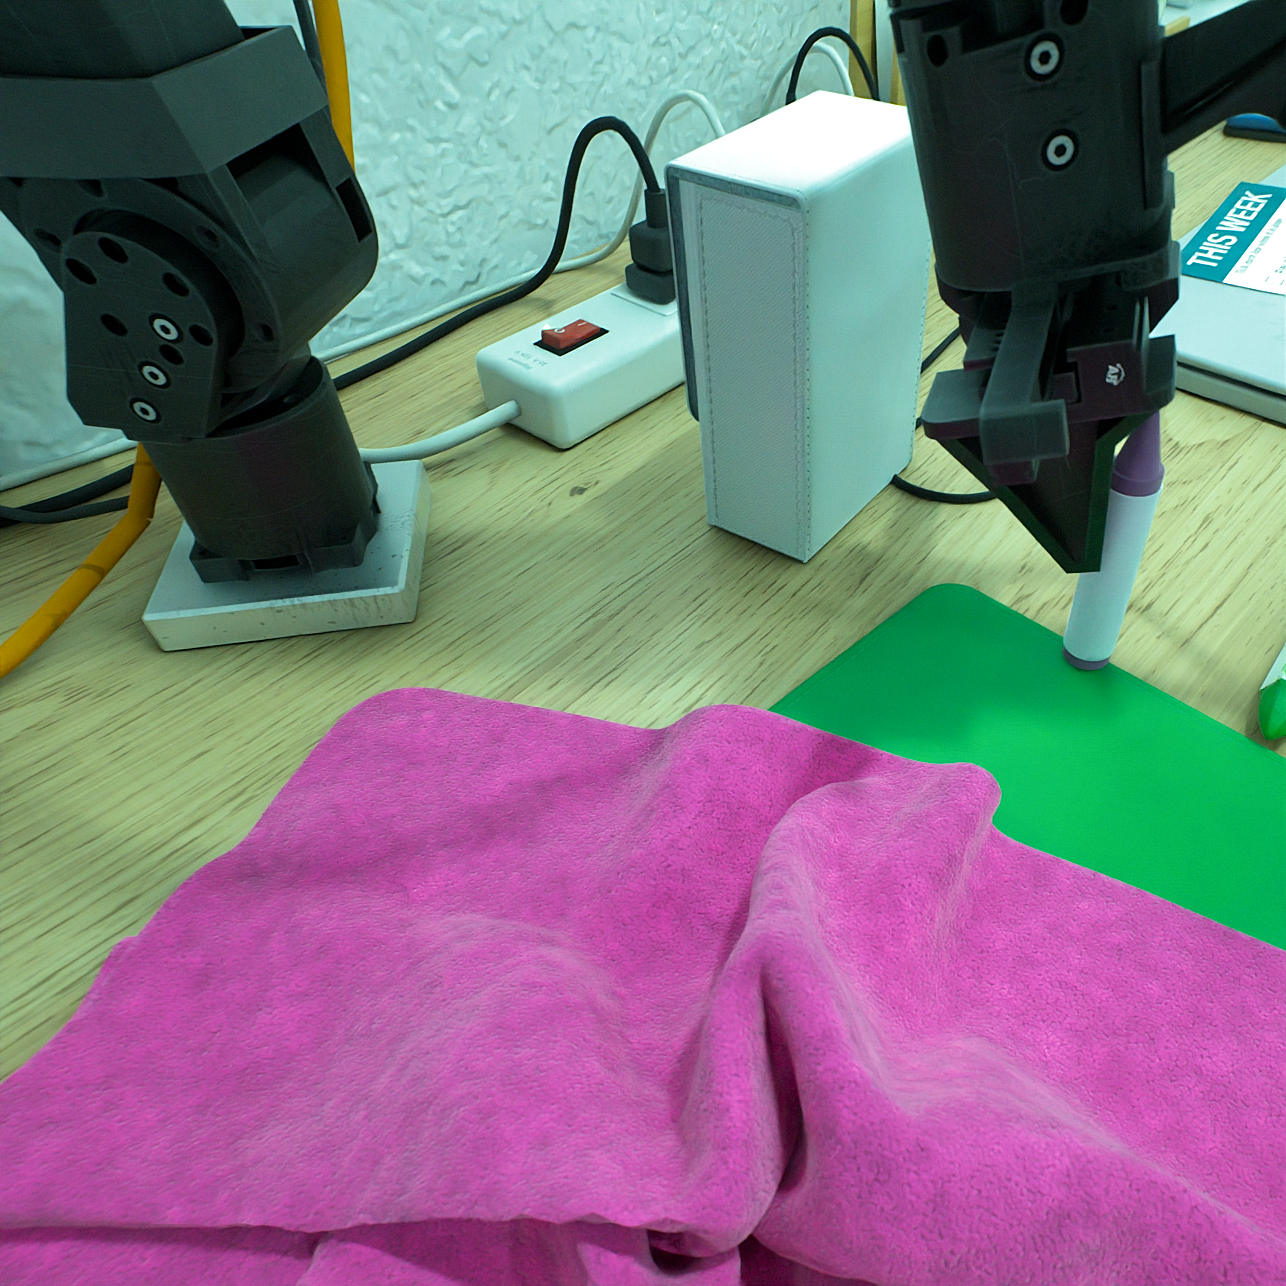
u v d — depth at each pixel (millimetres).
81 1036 252
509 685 346
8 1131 235
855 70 607
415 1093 223
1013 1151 190
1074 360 234
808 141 329
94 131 258
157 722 336
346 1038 250
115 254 274
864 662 349
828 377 349
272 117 284
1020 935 271
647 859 277
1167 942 269
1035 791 308
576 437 448
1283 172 625
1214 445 449
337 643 362
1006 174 229
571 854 291
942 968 260
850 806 282
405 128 509
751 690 344
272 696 344
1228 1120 238
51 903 289
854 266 335
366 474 376
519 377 438
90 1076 245
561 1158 199
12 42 256
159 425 307
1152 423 284
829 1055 192
